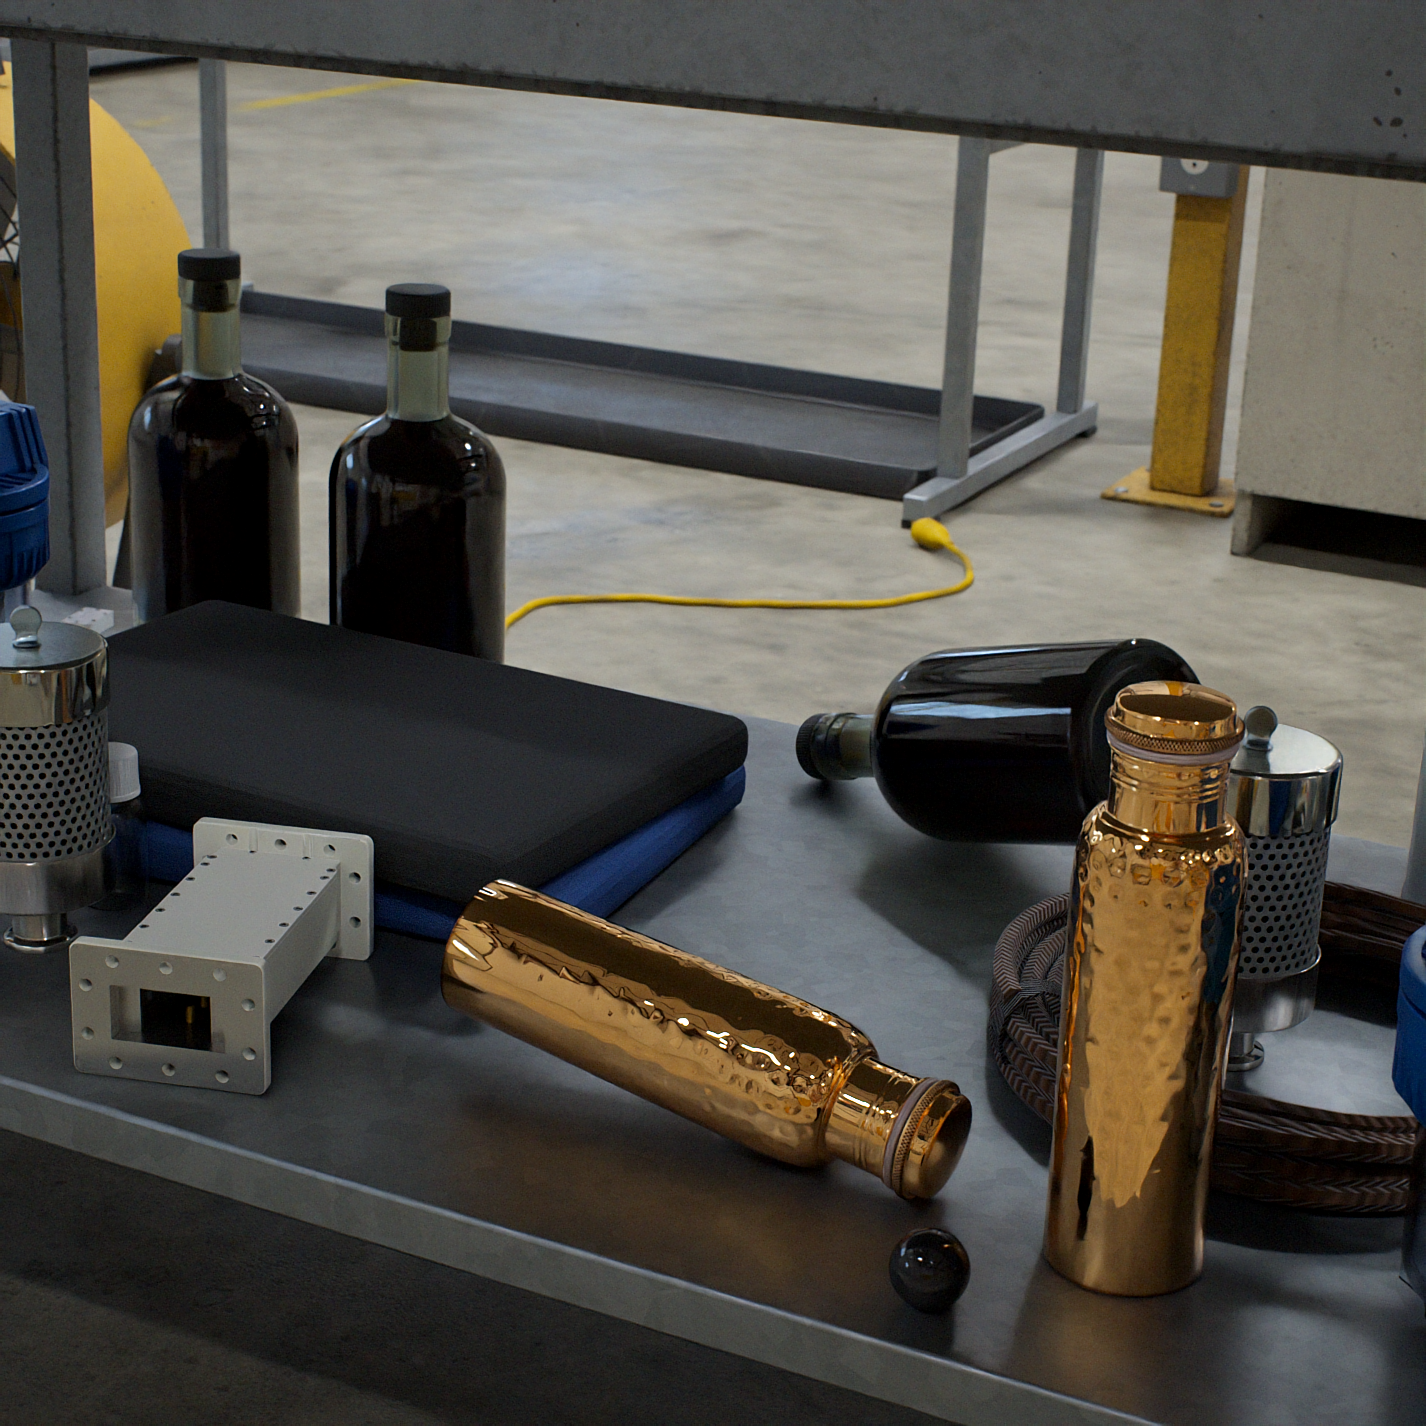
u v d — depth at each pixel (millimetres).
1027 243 5127
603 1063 1310
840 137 6383
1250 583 3087
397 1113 1333
